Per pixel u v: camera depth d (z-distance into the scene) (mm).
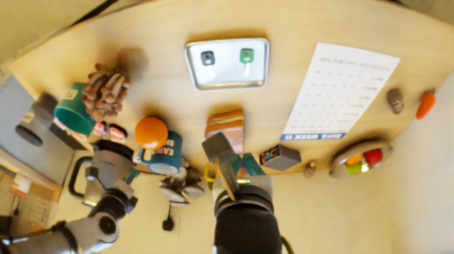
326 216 575
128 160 528
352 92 326
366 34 223
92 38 238
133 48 261
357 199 588
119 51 264
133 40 250
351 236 503
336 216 566
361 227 514
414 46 216
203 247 561
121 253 543
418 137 388
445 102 276
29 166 543
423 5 283
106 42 247
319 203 612
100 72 239
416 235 322
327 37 239
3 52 845
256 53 270
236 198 169
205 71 300
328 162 619
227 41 253
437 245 230
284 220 595
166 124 429
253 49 264
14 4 589
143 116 405
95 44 247
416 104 343
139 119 415
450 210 223
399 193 453
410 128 426
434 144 318
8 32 726
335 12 205
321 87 322
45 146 659
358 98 339
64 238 159
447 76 248
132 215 649
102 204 267
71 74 293
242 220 142
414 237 328
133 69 295
